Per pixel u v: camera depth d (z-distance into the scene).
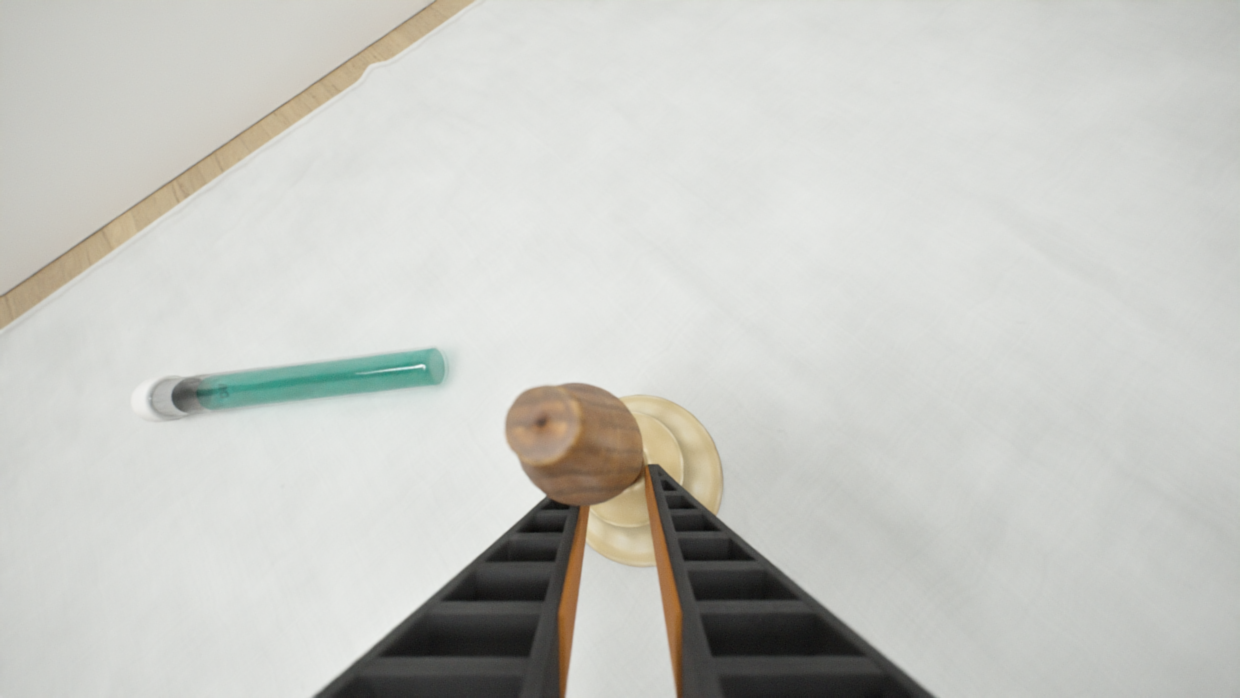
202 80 0.343
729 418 0.214
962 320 0.214
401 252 0.294
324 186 0.334
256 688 0.201
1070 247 0.220
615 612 0.190
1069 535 0.174
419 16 0.410
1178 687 0.151
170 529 0.241
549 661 0.061
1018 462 0.187
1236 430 0.178
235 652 0.209
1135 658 0.155
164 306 0.311
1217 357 0.190
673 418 0.203
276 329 0.285
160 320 0.306
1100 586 0.166
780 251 0.246
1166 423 0.183
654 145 0.294
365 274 0.291
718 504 0.196
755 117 0.289
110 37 0.298
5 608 0.238
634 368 0.233
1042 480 0.183
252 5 0.334
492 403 0.239
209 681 0.206
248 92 0.367
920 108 0.270
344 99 0.375
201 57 0.334
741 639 0.069
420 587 0.207
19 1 0.266
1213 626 0.156
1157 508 0.173
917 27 0.297
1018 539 0.175
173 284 0.319
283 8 0.347
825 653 0.067
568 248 0.272
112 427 0.276
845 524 0.188
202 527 0.238
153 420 0.251
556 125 0.318
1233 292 0.199
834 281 0.234
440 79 0.364
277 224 0.326
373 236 0.304
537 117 0.325
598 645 0.186
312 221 0.321
